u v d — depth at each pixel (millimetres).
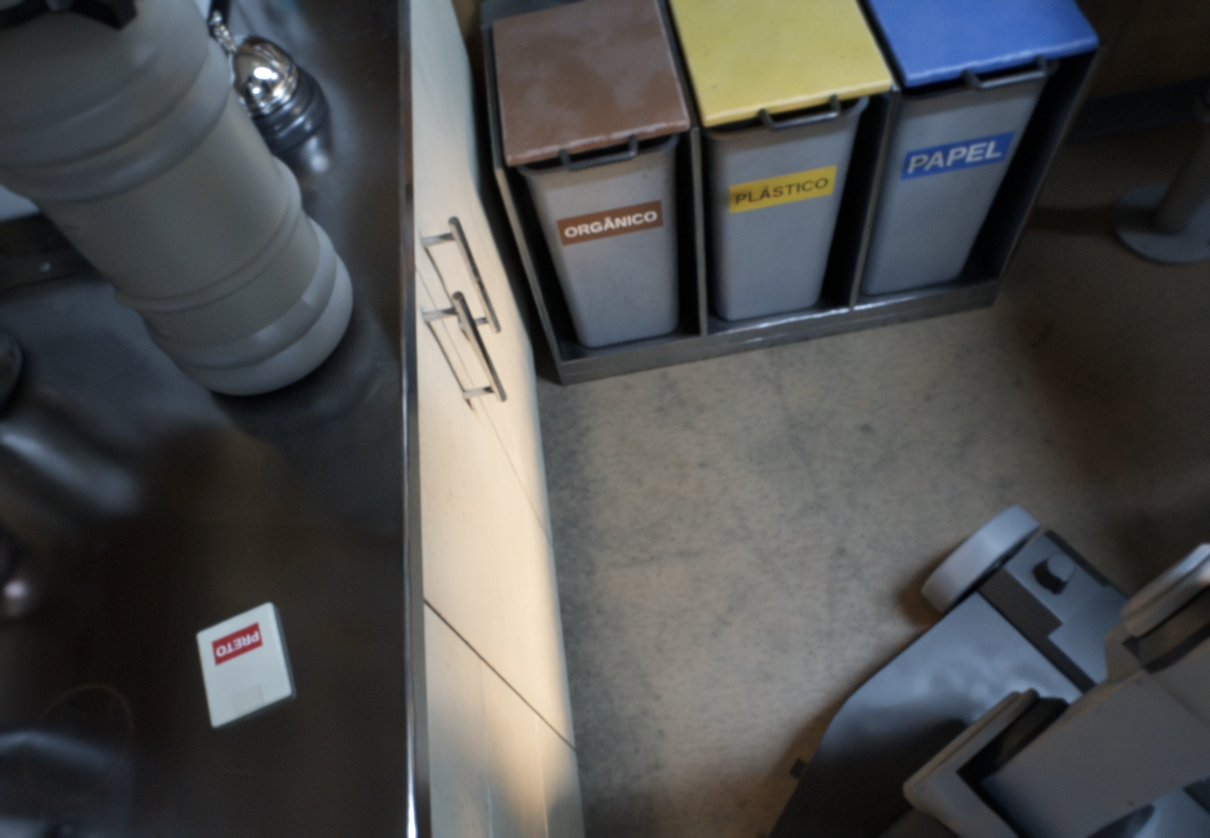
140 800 435
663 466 1509
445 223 919
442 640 622
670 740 1287
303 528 499
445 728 589
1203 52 1586
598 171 1206
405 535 488
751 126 1546
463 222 1038
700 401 1562
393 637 459
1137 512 1350
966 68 1081
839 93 1093
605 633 1380
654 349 1551
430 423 701
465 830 592
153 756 445
